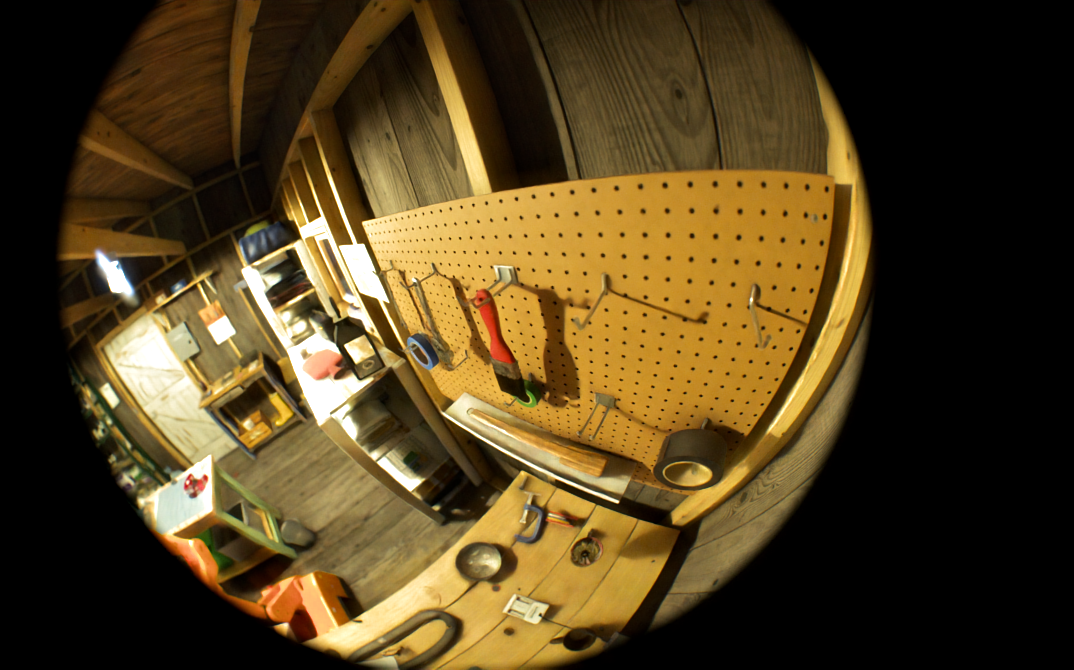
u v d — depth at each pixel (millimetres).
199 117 771
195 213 1840
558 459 456
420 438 1477
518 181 415
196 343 1789
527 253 351
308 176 917
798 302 117
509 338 467
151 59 199
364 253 812
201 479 771
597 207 254
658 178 195
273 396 2271
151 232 1446
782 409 152
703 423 238
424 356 761
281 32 532
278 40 573
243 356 2188
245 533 707
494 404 649
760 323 158
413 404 1284
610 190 236
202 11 205
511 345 472
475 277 451
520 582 399
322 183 952
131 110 293
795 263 113
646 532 405
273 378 2394
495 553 513
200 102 648
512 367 388
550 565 430
